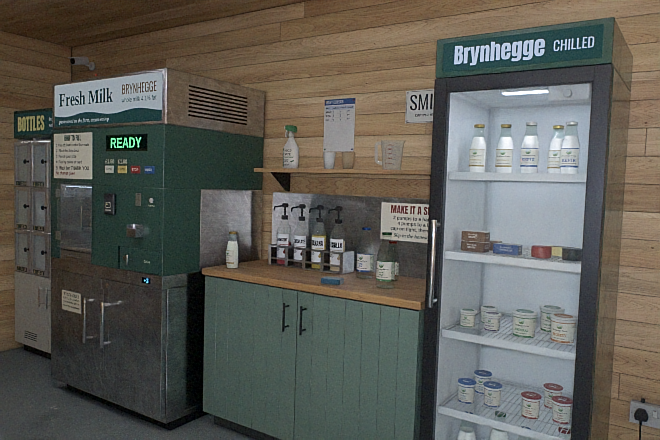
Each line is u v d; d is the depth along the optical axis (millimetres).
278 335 2751
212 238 3157
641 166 2339
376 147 3046
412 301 2323
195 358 3106
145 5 3454
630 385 2392
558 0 2498
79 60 4339
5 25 4017
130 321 3039
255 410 2855
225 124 3187
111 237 3107
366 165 3085
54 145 3395
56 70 4535
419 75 2889
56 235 3394
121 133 3024
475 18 2713
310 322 2637
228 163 3227
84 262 3266
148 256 2933
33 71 4380
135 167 2959
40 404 3319
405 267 2946
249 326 2857
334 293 2542
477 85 2061
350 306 2508
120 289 3078
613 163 2004
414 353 2338
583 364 1890
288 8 3350
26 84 4342
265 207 3507
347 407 2537
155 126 2864
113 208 3062
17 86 4286
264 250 3526
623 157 2246
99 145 3139
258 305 2818
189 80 2946
